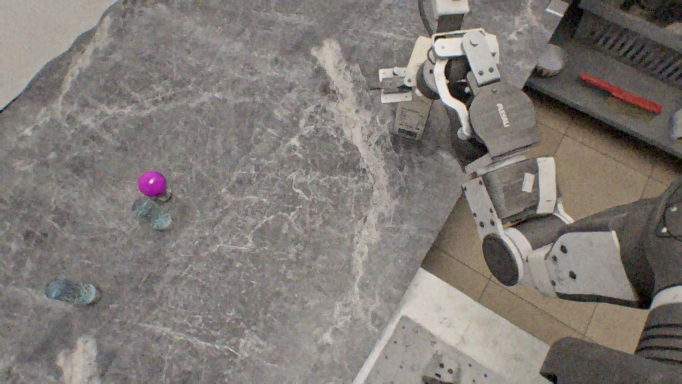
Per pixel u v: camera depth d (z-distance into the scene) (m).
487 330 0.853
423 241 0.685
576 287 0.327
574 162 1.512
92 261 0.685
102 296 0.663
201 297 0.659
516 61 0.820
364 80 0.811
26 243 0.700
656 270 0.221
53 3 0.795
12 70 0.790
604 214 0.299
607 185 1.475
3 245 0.699
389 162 0.742
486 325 0.857
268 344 0.630
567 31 1.492
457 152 0.473
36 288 0.670
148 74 0.829
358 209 0.709
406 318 0.857
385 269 0.669
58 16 0.816
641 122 1.342
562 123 1.576
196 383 0.611
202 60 0.839
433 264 1.382
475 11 0.872
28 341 0.639
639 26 1.255
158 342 0.634
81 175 0.746
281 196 0.722
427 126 0.768
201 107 0.796
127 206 0.721
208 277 0.671
